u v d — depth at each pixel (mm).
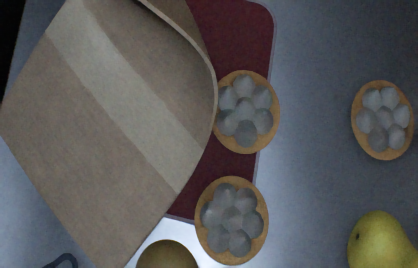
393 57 692
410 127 652
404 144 647
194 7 693
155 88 618
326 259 633
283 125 666
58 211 629
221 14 692
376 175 657
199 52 553
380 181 655
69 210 628
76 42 621
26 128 640
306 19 698
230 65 677
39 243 624
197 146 595
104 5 625
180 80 620
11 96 644
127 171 623
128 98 621
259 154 654
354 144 664
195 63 610
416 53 695
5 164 643
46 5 690
